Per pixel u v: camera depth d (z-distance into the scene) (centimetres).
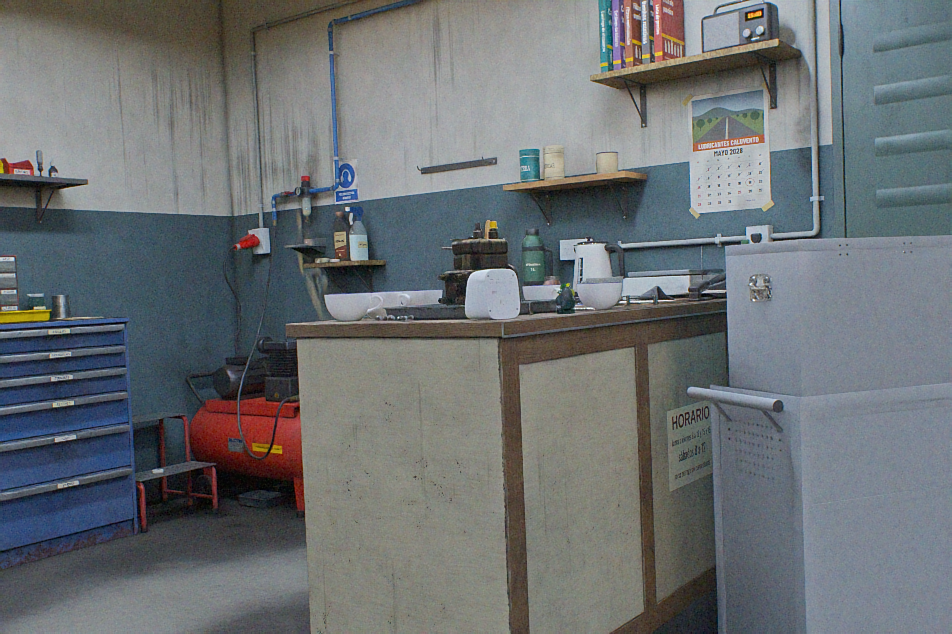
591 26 375.7
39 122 427.9
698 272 325.1
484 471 190.5
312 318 480.0
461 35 414.1
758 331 218.1
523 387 193.7
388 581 208.0
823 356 207.0
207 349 499.7
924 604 218.3
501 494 188.2
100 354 401.8
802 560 206.5
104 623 302.3
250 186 502.5
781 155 333.6
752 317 219.9
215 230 504.5
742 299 223.1
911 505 216.3
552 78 387.7
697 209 353.2
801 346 204.9
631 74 343.4
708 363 268.3
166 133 480.9
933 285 217.2
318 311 477.1
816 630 207.9
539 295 236.1
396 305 234.3
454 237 422.6
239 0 499.4
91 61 448.5
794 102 329.9
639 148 366.2
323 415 217.3
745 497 224.8
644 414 235.1
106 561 374.1
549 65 388.2
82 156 444.3
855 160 319.1
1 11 414.9
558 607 203.6
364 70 449.3
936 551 219.1
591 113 377.8
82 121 444.5
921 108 306.1
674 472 249.8
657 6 336.0
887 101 311.9
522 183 377.9
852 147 319.4
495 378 187.5
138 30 468.8
